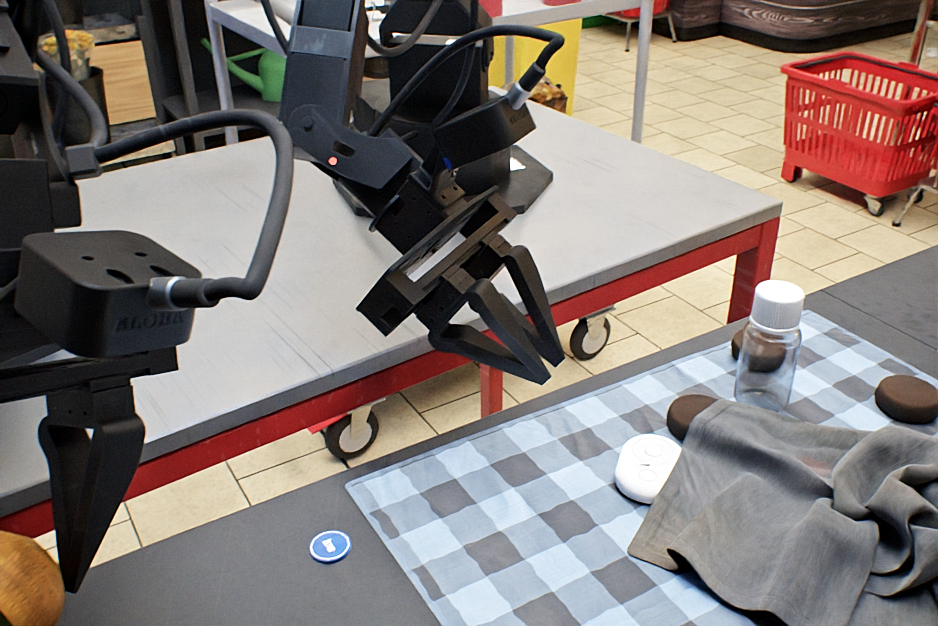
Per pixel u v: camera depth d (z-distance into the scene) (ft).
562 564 1.707
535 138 3.337
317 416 2.093
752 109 13.072
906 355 2.299
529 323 1.976
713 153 11.605
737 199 2.840
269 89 11.707
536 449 1.998
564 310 2.443
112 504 1.285
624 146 3.253
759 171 11.067
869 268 8.895
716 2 16.320
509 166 2.955
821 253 9.184
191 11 11.801
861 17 15.831
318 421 2.101
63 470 1.311
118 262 0.997
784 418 2.034
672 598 1.633
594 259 2.506
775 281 2.026
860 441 1.826
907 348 2.327
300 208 2.829
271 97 11.753
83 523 1.271
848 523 1.657
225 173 3.087
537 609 1.617
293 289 2.385
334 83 1.853
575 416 2.098
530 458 1.972
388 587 1.669
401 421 6.907
